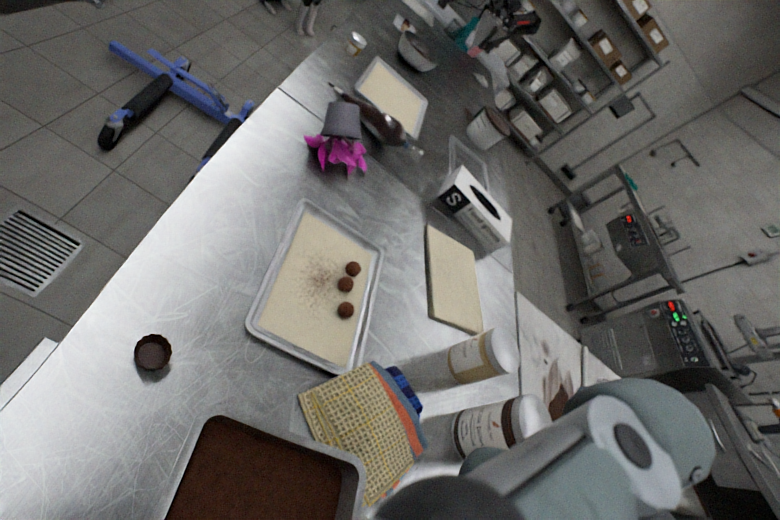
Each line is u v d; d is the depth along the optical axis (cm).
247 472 36.6
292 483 38.8
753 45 346.5
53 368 32.6
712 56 357.9
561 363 95.7
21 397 30.4
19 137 117.7
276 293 52.2
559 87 417.0
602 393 7.3
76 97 137.0
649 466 5.7
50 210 114.0
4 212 105.7
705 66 365.1
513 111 441.6
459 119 130.7
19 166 113.8
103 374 35.0
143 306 40.6
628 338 268.1
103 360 35.6
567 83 384.6
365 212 73.1
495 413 55.7
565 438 5.8
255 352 46.7
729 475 185.1
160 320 41.1
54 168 120.5
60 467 29.9
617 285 300.1
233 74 201.9
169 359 37.1
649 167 421.9
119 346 37.1
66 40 145.4
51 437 30.4
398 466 49.6
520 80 418.4
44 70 133.7
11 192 109.2
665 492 5.5
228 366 43.7
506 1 171.9
